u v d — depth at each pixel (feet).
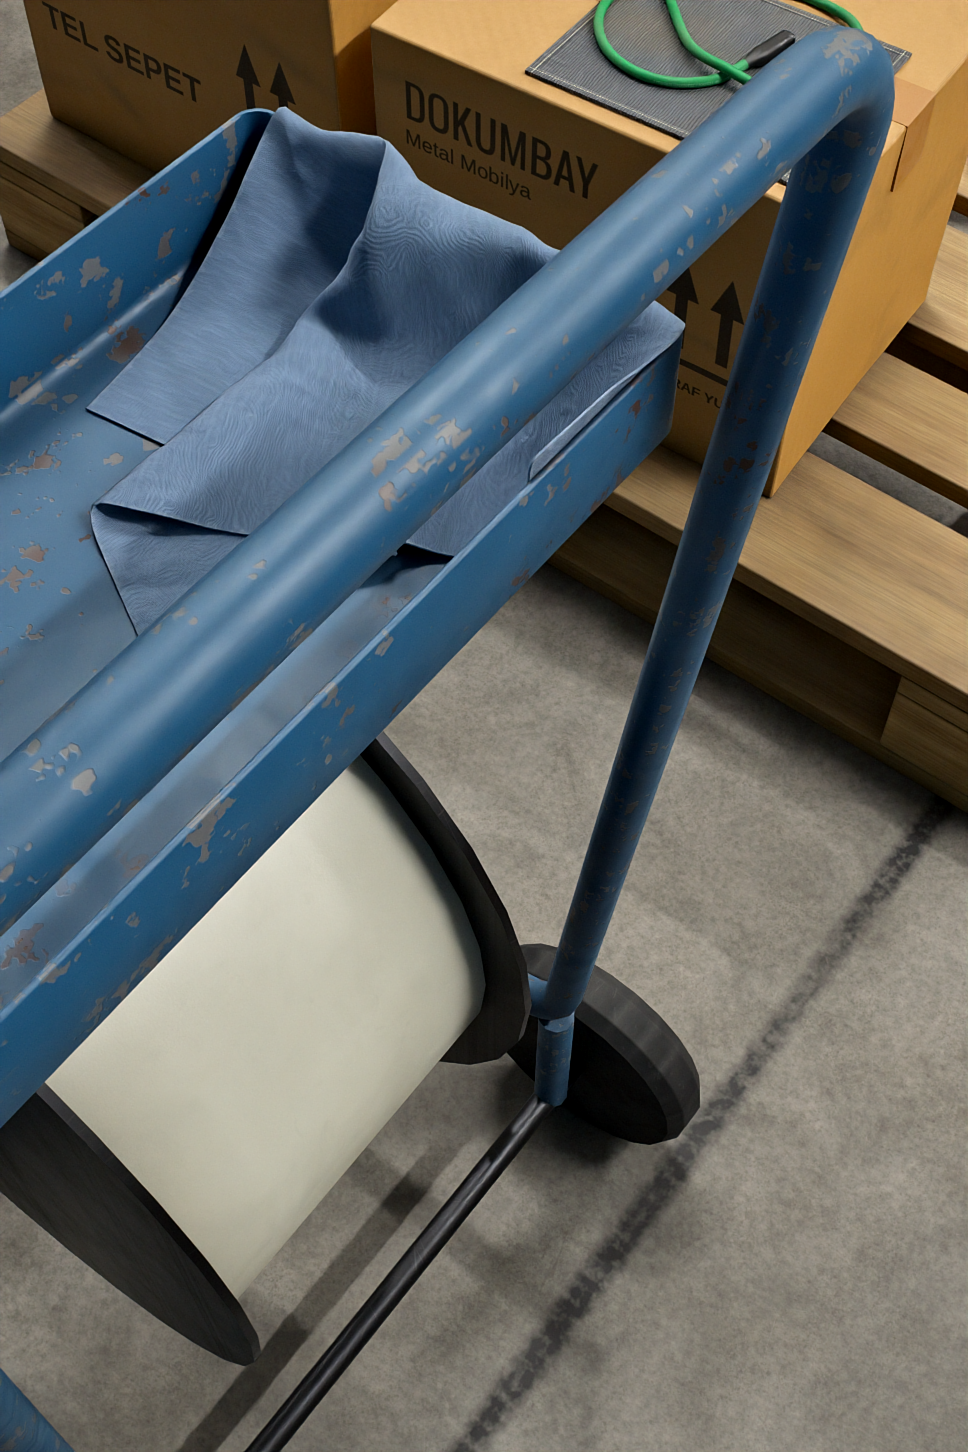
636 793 2.773
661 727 2.594
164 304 2.194
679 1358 4.035
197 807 1.789
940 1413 3.963
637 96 4.256
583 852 4.775
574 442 1.856
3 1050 1.522
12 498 2.018
